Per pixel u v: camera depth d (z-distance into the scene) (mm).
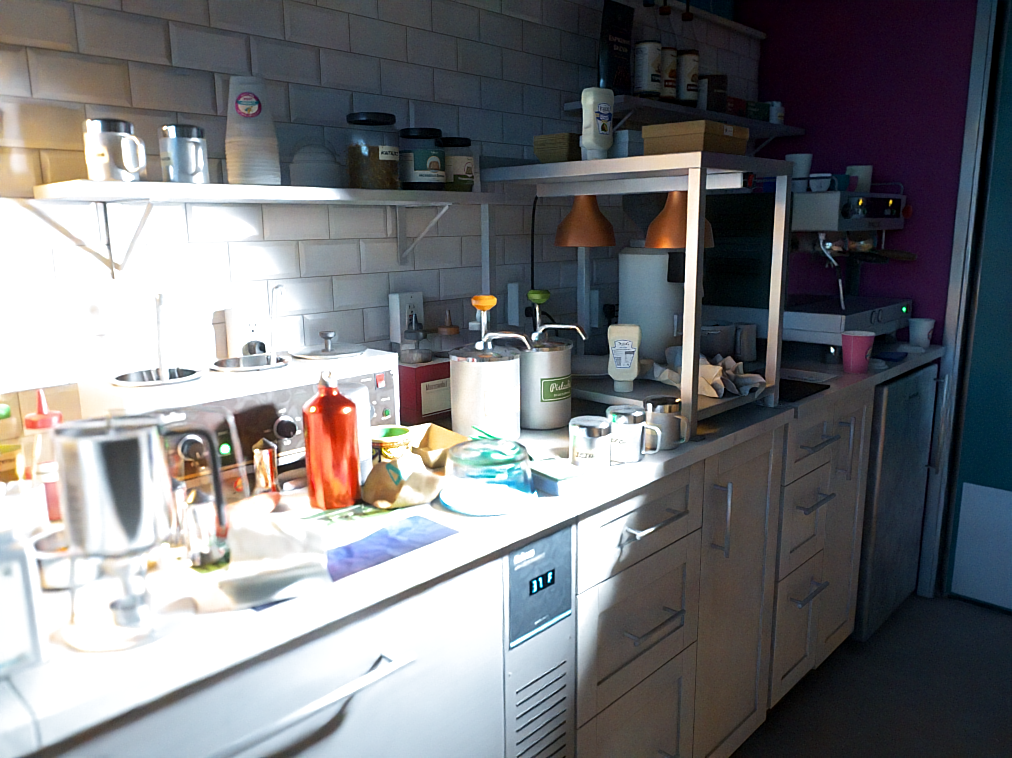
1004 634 2515
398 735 1017
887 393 2238
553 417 1586
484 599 1105
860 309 2363
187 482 1202
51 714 679
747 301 2417
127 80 1329
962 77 2456
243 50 1467
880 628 2560
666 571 1473
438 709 1066
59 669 744
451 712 1086
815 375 2161
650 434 1444
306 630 864
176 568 962
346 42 1625
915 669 2324
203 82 1421
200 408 803
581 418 1301
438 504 1172
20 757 686
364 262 1730
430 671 1045
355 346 1478
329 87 1613
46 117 1247
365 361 1418
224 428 1234
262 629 823
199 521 964
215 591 900
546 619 1218
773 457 1758
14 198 1232
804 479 1909
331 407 1131
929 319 2576
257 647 821
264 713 863
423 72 1779
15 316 1252
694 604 1573
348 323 1720
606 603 1337
